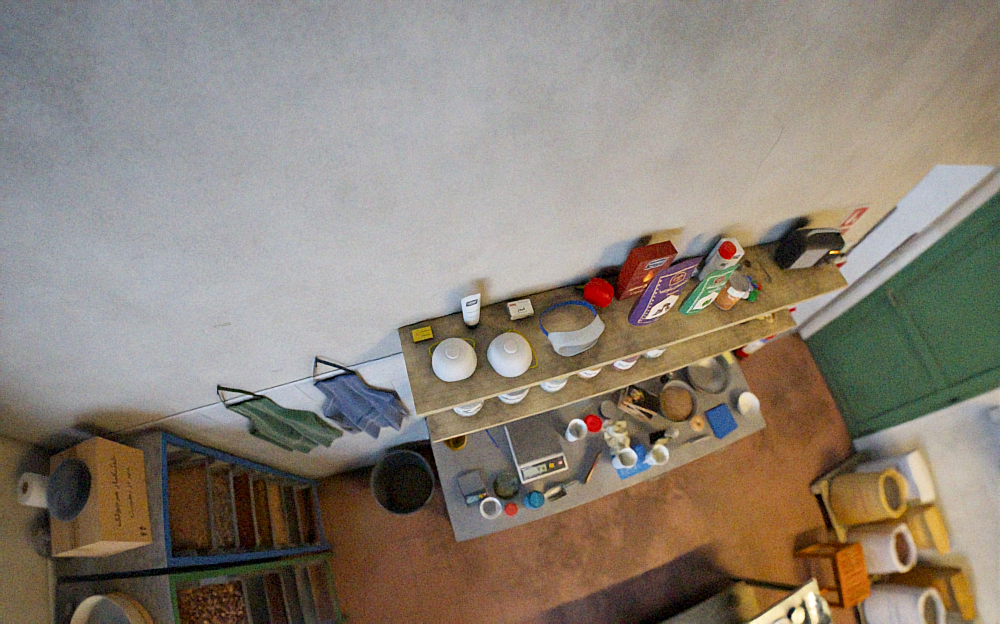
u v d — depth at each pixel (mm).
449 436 1276
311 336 972
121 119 350
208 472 1369
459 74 472
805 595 1461
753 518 2361
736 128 664
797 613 1398
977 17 368
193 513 1297
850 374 2487
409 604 2231
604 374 1354
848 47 473
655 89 554
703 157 733
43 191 366
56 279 501
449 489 1733
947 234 1452
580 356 1015
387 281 865
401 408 1618
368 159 563
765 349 2920
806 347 2919
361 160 561
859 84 561
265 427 1376
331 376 1213
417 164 601
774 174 833
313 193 587
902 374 1990
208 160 462
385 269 825
